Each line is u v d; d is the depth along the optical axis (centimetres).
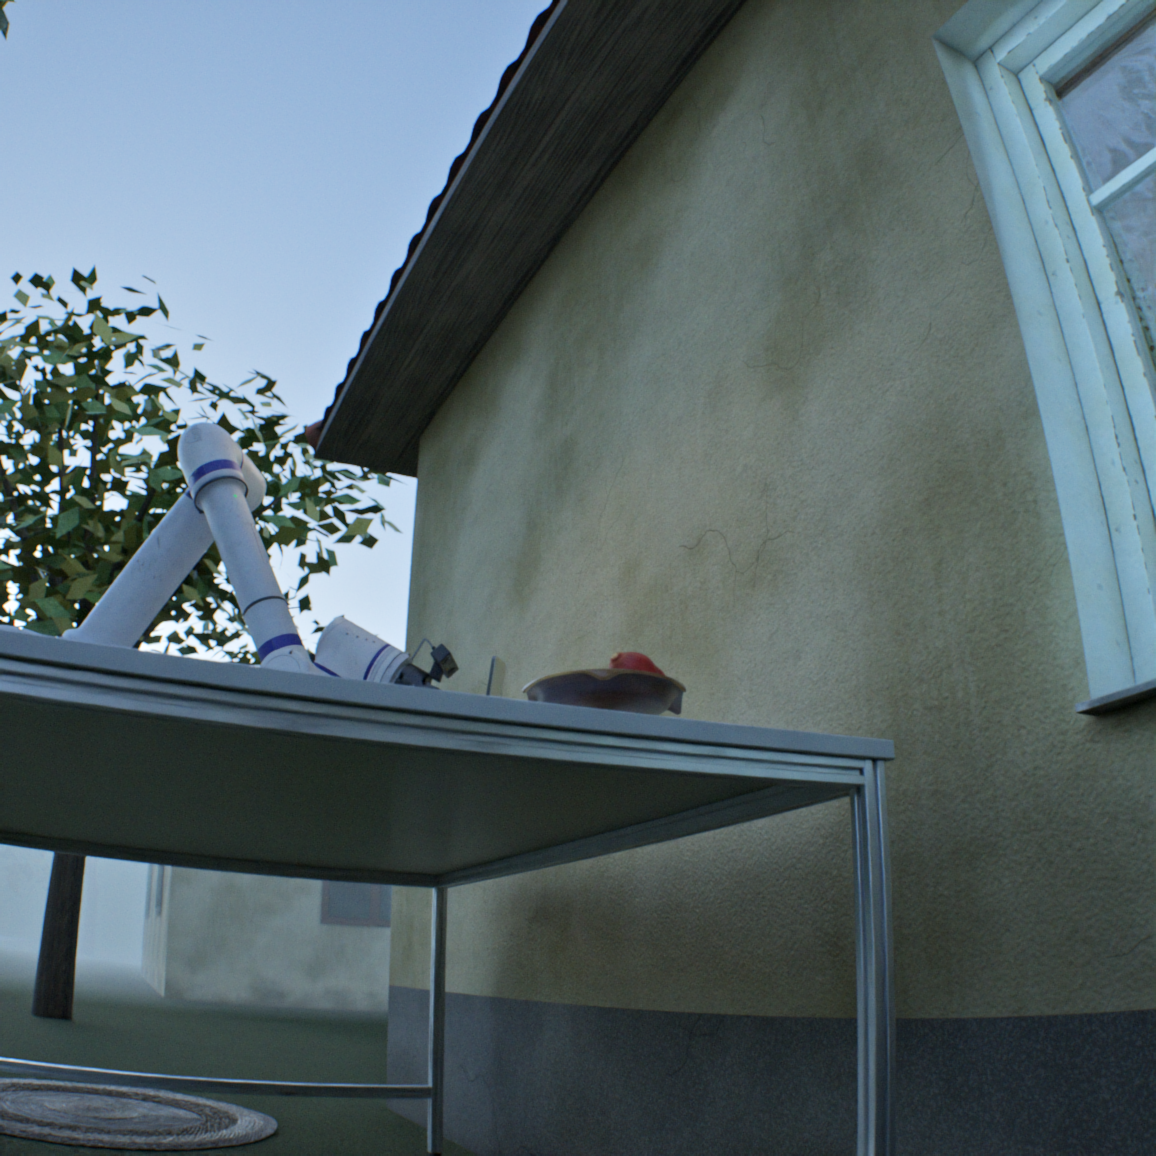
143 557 201.9
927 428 152.7
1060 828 117.5
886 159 169.7
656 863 206.5
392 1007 357.0
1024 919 119.6
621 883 218.4
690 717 204.2
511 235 319.6
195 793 154.9
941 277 153.3
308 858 246.5
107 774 142.3
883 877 118.9
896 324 162.7
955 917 130.8
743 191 216.5
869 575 160.8
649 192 263.3
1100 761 113.7
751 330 205.5
